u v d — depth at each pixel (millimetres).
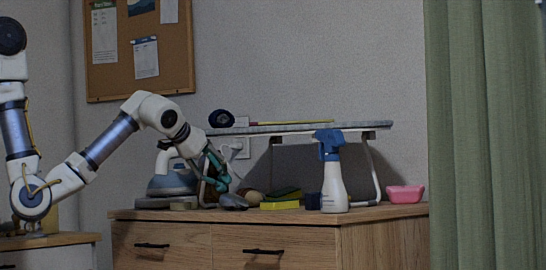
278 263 2922
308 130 2951
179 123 2987
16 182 2897
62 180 2924
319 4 3408
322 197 2843
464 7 2708
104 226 4222
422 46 3137
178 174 3442
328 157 2832
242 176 3674
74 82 4330
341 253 2788
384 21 3231
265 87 3585
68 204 4314
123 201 4132
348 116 3340
